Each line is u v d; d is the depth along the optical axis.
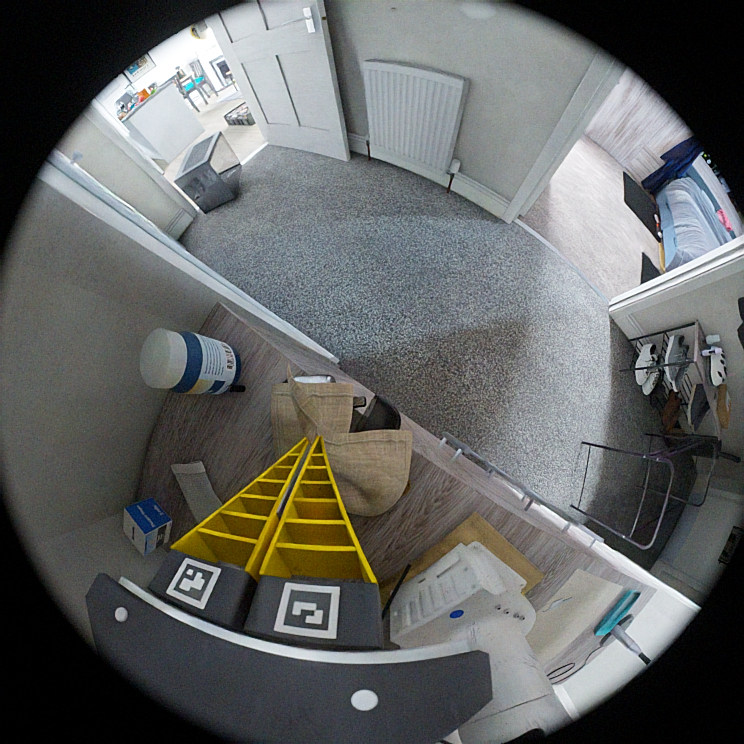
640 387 0.995
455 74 0.408
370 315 1.086
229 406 0.246
